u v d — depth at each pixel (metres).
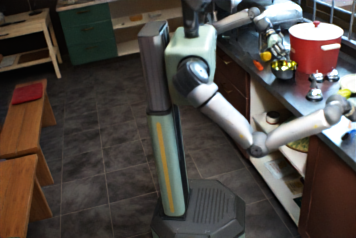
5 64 4.311
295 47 1.845
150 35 1.363
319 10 2.273
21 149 2.300
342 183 1.395
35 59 4.331
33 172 2.075
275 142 1.230
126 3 4.729
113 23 4.583
